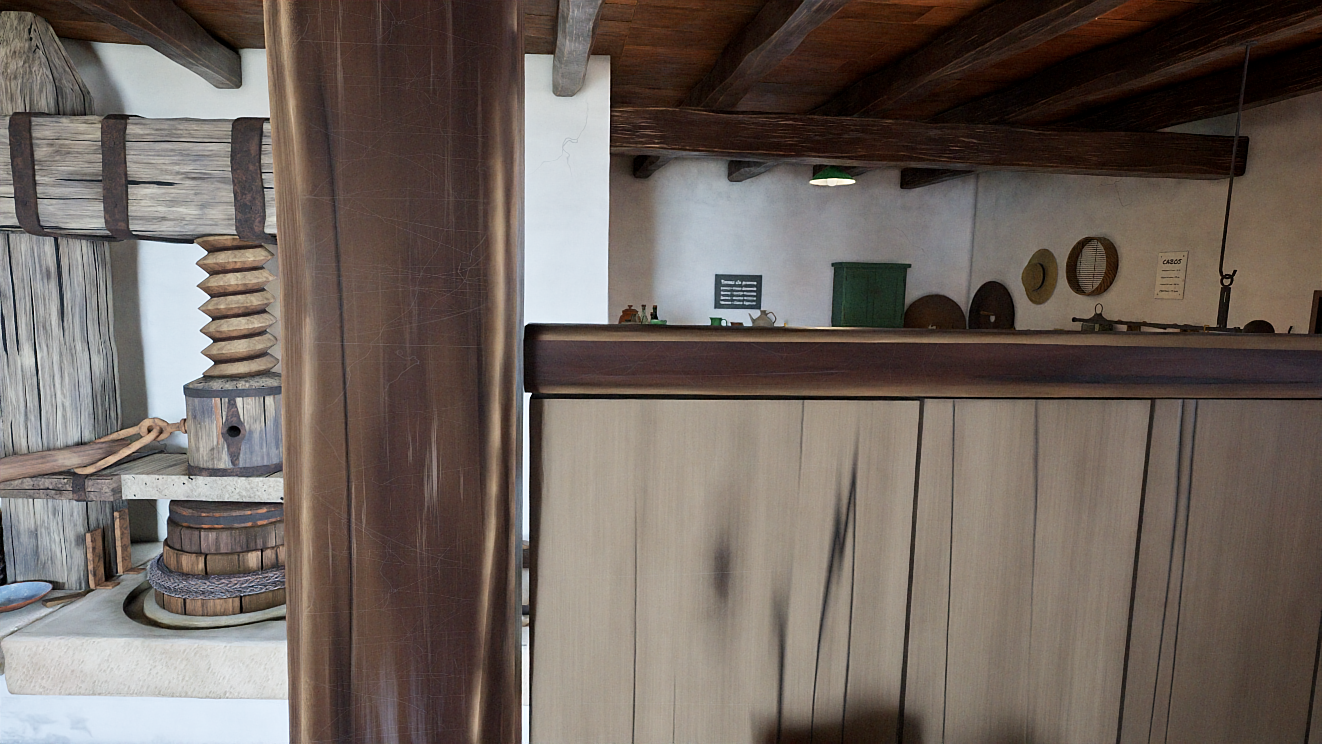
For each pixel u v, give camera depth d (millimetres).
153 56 3451
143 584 3243
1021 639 609
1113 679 623
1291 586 630
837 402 566
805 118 3623
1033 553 600
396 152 453
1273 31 2434
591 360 527
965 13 2808
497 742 530
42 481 2988
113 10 2476
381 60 445
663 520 563
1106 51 3092
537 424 543
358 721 500
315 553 481
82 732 2830
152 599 3070
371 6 441
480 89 455
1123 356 571
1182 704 633
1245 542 620
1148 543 610
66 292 3009
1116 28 2944
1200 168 3952
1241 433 607
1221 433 605
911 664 601
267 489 3030
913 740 610
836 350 546
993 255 6244
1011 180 6003
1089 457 595
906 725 608
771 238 6303
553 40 3221
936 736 612
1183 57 2742
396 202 457
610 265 6145
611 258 6138
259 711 2807
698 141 3565
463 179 461
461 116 456
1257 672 637
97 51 3419
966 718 613
